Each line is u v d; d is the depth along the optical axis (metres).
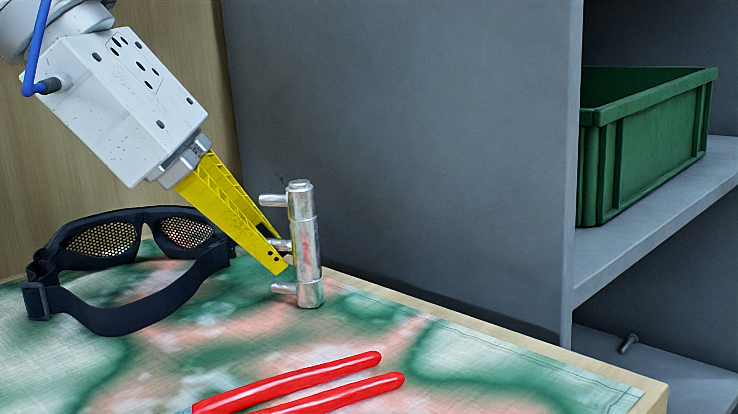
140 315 0.442
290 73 0.615
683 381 1.051
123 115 0.367
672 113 0.754
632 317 1.175
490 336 0.406
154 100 0.410
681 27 0.991
